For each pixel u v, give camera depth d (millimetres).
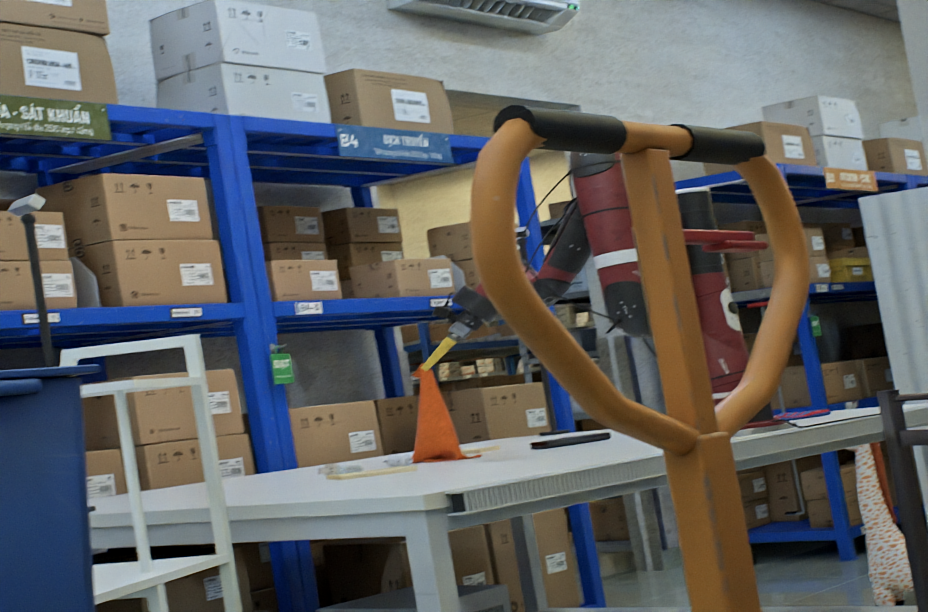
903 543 5204
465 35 6517
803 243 1314
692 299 1166
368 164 5478
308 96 4781
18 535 767
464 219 12549
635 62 7494
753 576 1154
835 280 7162
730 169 7079
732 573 1133
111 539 2965
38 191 4135
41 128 3838
